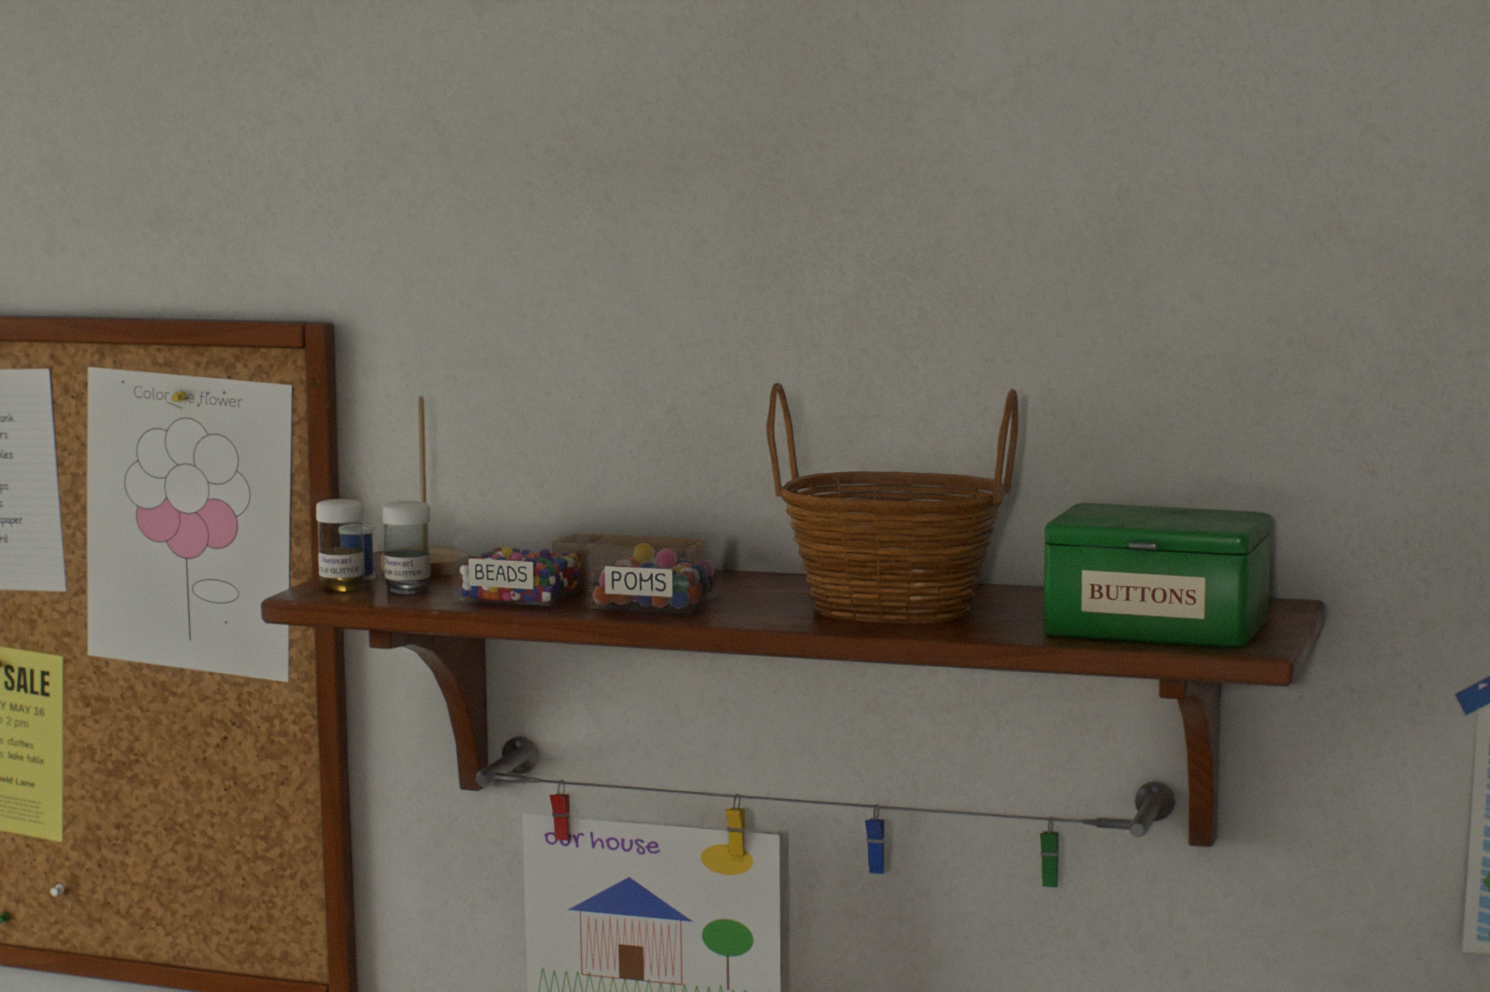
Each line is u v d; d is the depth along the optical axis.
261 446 2.405
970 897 2.290
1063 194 2.179
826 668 2.297
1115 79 2.153
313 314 2.385
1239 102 2.127
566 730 2.374
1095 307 2.185
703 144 2.259
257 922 2.481
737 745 2.330
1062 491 2.216
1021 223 2.192
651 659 2.341
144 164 2.412
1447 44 2.073
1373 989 2.201
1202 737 2.152
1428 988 2.187
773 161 2.244
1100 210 2.172
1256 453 2.165
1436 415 2.119
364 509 2.399
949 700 2.270
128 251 2.430
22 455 2.479
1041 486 2.220
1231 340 2.157
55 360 2.455
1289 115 2.117
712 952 2.285
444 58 2.314
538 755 2.385
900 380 2.241
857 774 2.303
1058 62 2.164
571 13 2.276
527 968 2.338
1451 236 2.095
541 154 2.302
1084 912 2.263
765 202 2.252
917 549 2.074
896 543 2.074
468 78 2.311
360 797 2.443
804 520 2.098
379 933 2.459
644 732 2.353
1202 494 2.183
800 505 2.094
